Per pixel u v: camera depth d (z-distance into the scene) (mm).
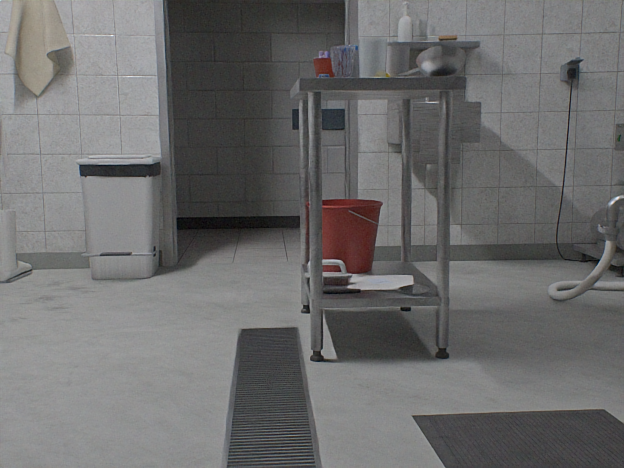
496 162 4220
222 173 5677
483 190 4236
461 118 3817
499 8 4117
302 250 3057
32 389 2246
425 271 3965
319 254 2411
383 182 4196
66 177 4091
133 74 4045
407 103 3004
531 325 2889
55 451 1818
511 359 2472
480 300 3300
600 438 1851
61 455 1795
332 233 2808
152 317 3055
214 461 1740
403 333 2779
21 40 3943
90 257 3816
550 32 4149
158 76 4053
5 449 1840
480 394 2153
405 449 1792
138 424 1963
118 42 4020
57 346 2676
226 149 5657
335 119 5658
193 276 3887
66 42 3946
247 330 2846
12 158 4063
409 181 3045
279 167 5697
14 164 4067
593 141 4238
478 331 2804
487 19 4120
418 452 1776
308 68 5619
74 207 4113
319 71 2690
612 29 4167
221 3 5525
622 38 4177
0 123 4024
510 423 1935
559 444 1813
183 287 3621
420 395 2144
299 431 1911
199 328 2877
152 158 3820
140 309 3193
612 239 3049
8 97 4023
